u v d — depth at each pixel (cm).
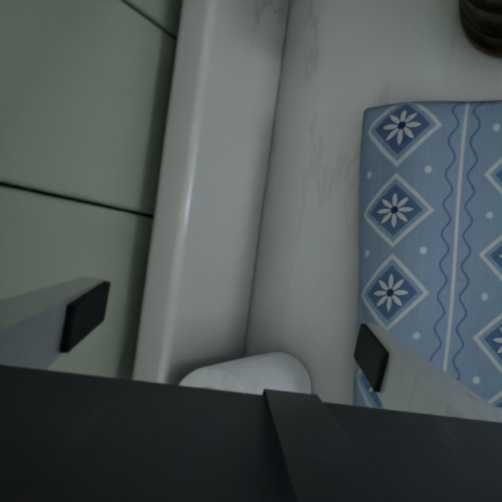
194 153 26.1
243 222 31.1
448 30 30.9
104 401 5.8
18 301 11.0
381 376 14.7
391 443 6.4
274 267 33.0
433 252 28.6
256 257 33.3
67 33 21.7
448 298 28.7
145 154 26.7
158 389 6.4
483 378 28.7
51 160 21.7
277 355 31.1
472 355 28.8
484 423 7.8
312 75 32.9
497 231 29.0
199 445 5.3
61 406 5.4
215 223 28.4
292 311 32.6
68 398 5.6
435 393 11.1
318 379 32.0
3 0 19.1
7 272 20.5
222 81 27.5
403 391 13.0
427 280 28.4
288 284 32.7
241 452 5.4
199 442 5.4
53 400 5.5
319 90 32.7
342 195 32.1
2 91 19.4
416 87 31.2
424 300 28.3
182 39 26.3
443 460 6.3
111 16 23.7
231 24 27.6
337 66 32.5
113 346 26.2
